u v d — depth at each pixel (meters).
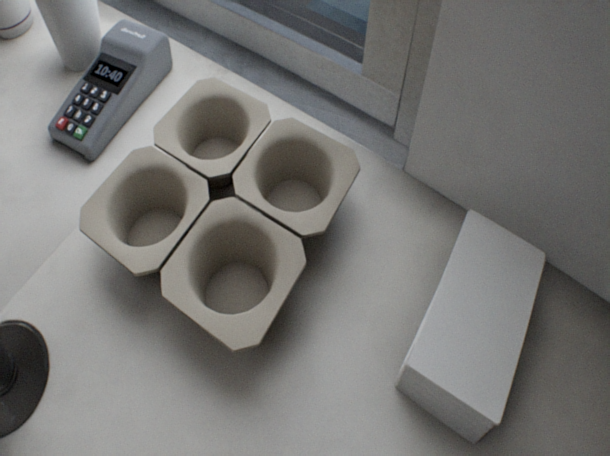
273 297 0.387
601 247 0.416
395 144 0.549
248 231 0.433
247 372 0.402
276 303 0.384
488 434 0.375
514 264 0.410
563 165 0.397
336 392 0.395
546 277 0.457
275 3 0.703
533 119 0.392
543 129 0.391
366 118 0.571
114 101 0.534
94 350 0.407
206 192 0.443
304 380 0.400
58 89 0.594
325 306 0.437
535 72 0.366
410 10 0.449
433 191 0.513
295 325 0.427
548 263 0.466
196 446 0.368
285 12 0.690
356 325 0.428
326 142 0.480
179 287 0.389
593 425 0.376
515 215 0.465
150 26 0.669
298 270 0.401
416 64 0.473
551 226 0.442
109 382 0.393
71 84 0.599
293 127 0.490
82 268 0.452
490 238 0.424
